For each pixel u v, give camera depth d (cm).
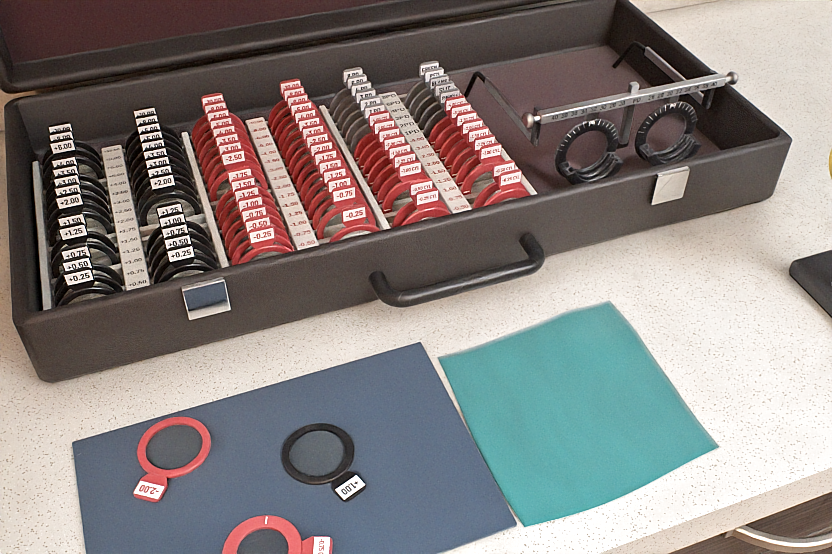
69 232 49.2
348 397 48.0
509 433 46.5
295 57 65.9
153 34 65.0
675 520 42.8
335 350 50.9
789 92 72.2
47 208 54.5
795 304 53.9
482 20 69.9
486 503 43.2
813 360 50.6
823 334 52.1
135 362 50.1
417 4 69.9
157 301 47.2
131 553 41.0
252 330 51.3
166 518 42.4
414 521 42.4
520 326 52.4
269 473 44.3
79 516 42.8
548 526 42.6
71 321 46.0
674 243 58.1
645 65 71.3
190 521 42.3
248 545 41.4
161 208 50.3
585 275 55.7
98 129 64.0
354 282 51.7
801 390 48.9
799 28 80.5
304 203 55.3
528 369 49.9
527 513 43.0
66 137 56.1
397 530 42.0
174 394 48.4
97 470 44.4
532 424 47.0
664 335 52.0
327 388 48.4
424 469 44.6
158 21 64.6
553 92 69.9
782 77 74.0
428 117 61.8
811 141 67.0
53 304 49.0
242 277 48.3
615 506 43.4
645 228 58.2
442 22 75.0
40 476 44.4
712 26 80.6
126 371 49.6
